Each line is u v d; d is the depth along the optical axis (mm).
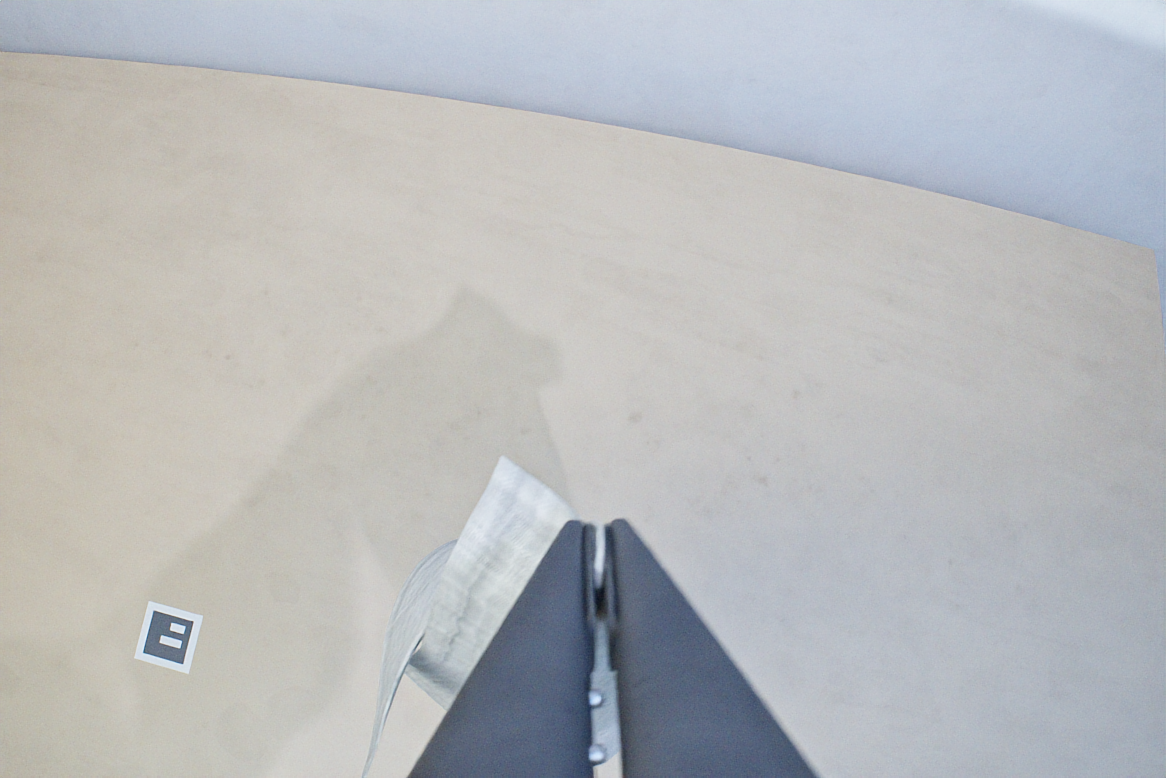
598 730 375
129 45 837
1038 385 758
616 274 746
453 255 736
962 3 673
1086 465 740
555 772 130
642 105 865
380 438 684
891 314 762
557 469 691
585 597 165
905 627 681
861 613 681
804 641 670
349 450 679
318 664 628
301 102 767
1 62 753
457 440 690
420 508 671
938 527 708
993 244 797
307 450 675
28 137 731
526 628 155
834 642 672
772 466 709
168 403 674
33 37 826
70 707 596
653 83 831
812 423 724
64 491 643
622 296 740
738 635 666
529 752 133
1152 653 693
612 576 169
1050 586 703
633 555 171
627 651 152
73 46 840
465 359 710
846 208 790
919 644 677
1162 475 745
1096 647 690
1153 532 727
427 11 769
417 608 337
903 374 746
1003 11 671
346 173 749
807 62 773
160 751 595
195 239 717
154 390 676
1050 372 763
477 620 216
